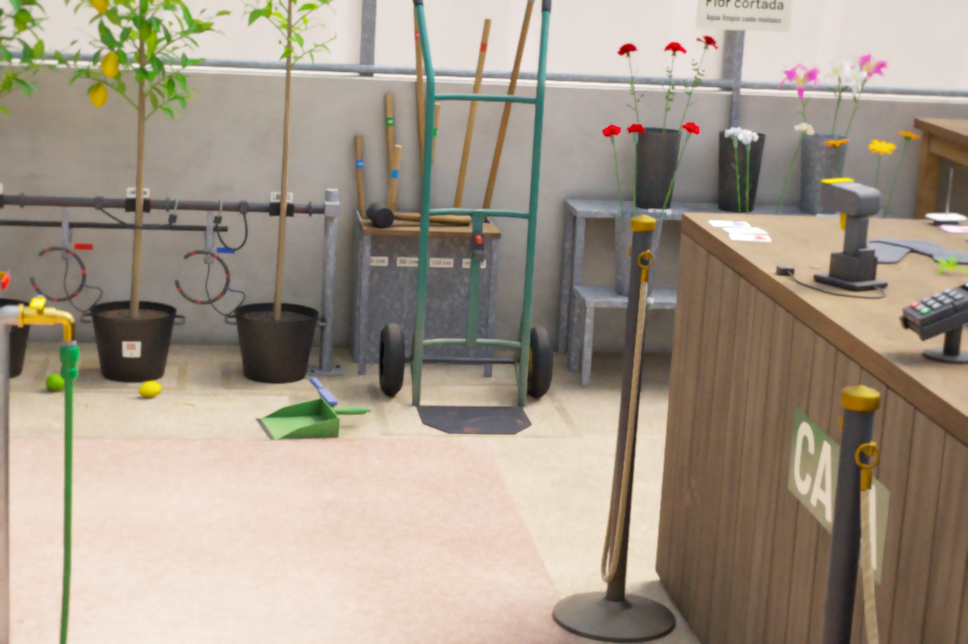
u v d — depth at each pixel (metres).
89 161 6.261
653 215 6.261
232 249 6.001
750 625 3.666
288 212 5.981
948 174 6.703
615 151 6.510
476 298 5.815
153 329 5.885
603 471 5.279
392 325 5.912
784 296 3.487
